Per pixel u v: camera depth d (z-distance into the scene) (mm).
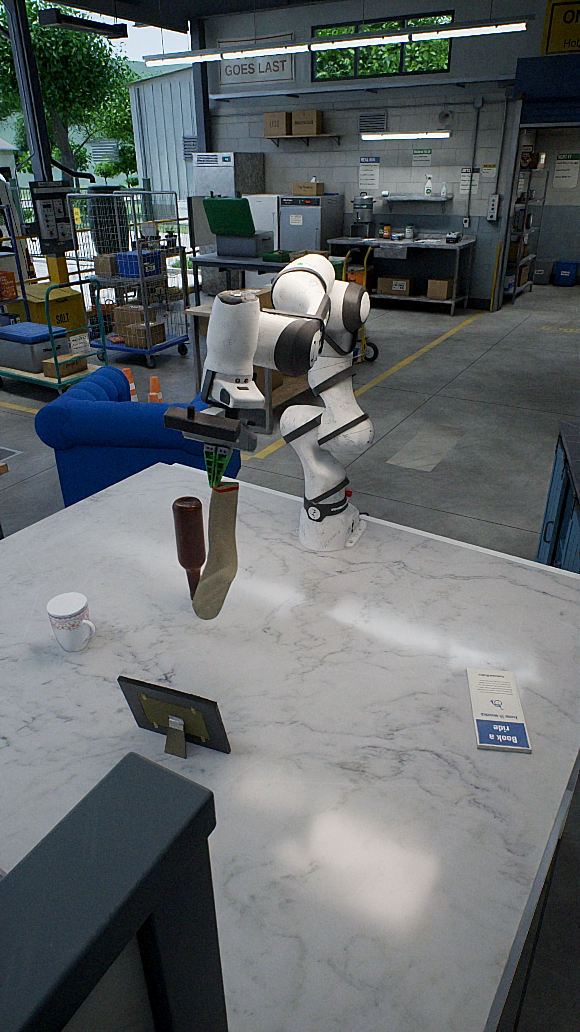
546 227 11013
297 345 1165
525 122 8122
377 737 1245
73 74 32632
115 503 2120
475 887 986
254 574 1744
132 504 2112
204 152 10247
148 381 6432
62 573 1759
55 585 1709
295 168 9848
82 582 1720
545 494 4160
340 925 939
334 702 1327
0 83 31317
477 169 8658
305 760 1199
